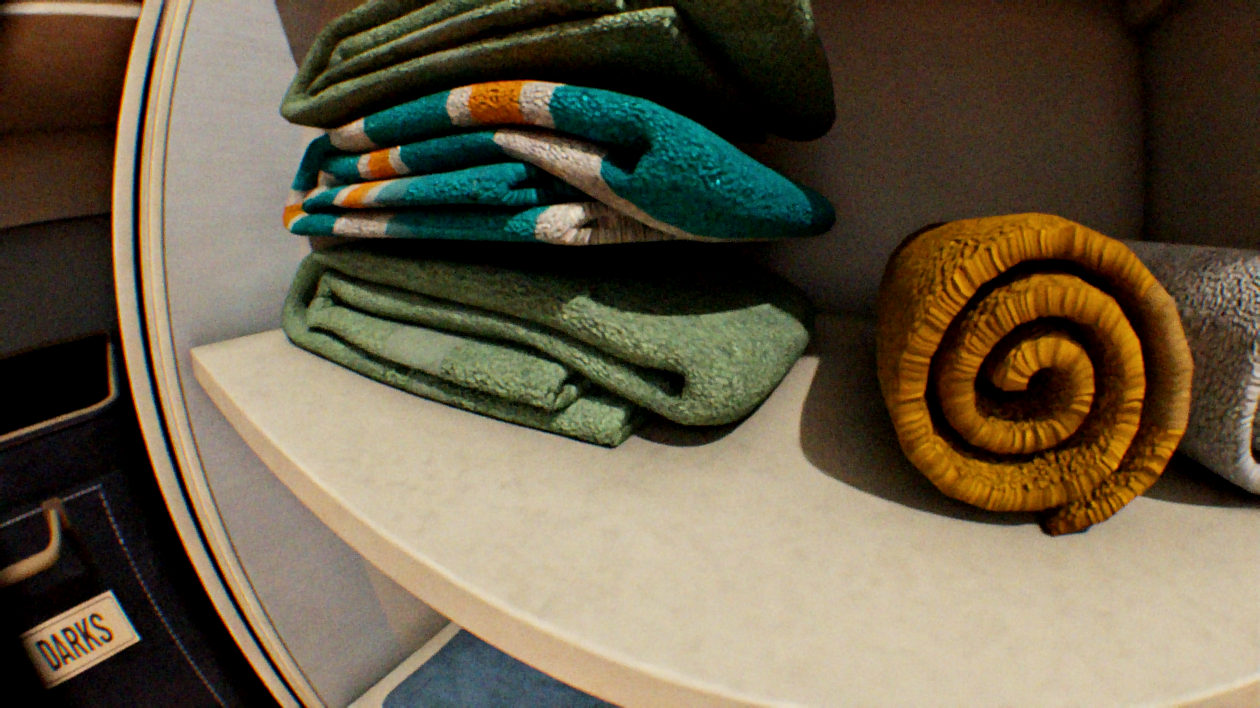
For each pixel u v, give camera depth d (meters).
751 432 0.177
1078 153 0.350
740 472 0.147
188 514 0.173
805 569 0.100
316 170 0.217
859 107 0.404
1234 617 0.052
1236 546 0.075
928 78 0.382
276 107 0.220
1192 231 0.258
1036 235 0.103
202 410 0.178
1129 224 0.343
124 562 0.095
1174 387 0.086
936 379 0.125
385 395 0.173
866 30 0.390
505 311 0.164
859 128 0.407
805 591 0.092
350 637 0.272
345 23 0.178
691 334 0.156
